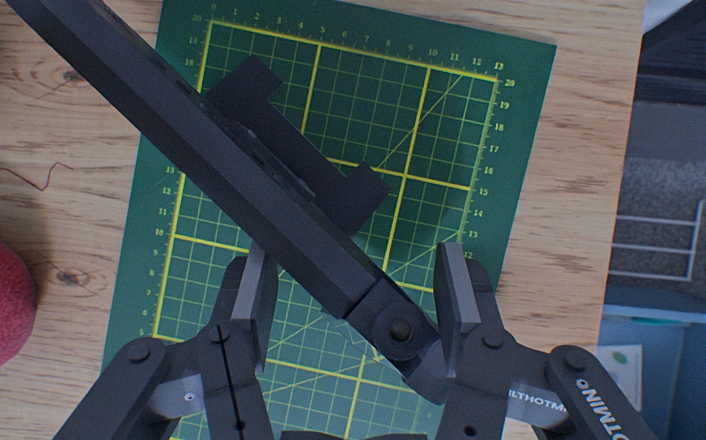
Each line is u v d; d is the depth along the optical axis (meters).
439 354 0.164
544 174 0.245
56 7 0.154
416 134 0.242
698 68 0.533
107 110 0.250
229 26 0.240
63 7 0.154
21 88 0.250
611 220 0.246
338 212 0.244
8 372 0.265
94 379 0.264
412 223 0.247
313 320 0.253
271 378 0.257
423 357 0.160
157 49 0.243
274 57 0.241
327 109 0.243
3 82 0.250
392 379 0.255
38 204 0.256
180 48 0.242
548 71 0.237
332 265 0.159
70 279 0.259
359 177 0.242
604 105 0.241
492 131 0.241
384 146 0.243
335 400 0.257
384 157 0.244
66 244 0.257
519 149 0.241
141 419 0.135
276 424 0.259
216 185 0.157
